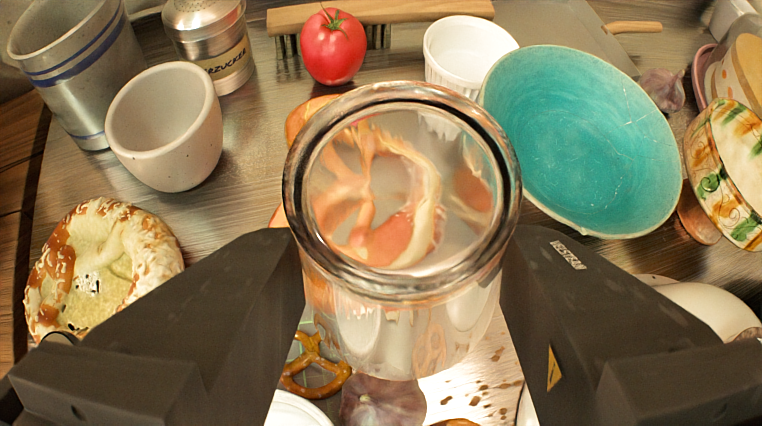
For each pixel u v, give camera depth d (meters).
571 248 0.109
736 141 0.335
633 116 0.343
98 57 0.279
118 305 0.273
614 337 0.072
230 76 0.373
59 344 0.060
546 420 0.080
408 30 0.439
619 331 0.073
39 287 0.286
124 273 0.301
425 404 0.260
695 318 0.074
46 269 0.288
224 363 0.069
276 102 0.389
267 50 0.418
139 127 0.326
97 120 0.324
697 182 0.295
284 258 0.112
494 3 0.468
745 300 0.328
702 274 0.338
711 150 0.276
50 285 0.292
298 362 0.285
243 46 0.361
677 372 0.051
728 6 0.450
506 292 0.124
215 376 0.066
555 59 0.351
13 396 0.053
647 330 0.072
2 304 0.306
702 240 0.348
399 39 0.432
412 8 0.388
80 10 0.310
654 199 0.303
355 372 0.295
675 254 0.345
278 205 0.346
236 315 0.084
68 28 0.314
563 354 0.075
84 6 0.308
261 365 0.089
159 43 0.421
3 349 0.288
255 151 0.366
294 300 0.122
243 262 0.106
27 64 0.242
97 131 0.335
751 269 0.343
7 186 0.361
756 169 0.324
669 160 0.312
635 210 0.306
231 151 0.365
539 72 0.353
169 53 0.415
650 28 0.433
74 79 0.275
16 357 0.292
